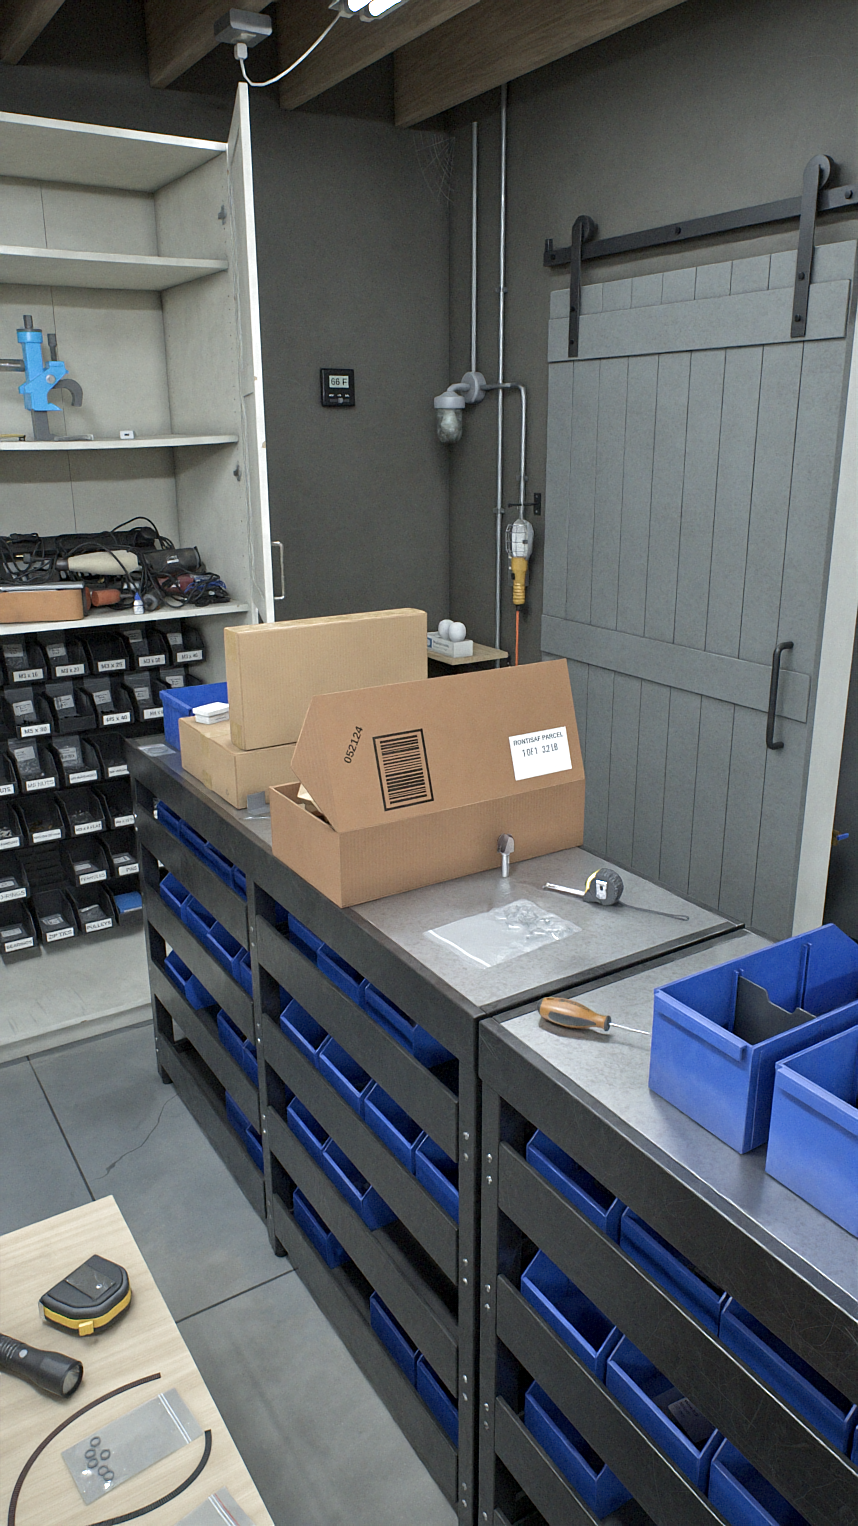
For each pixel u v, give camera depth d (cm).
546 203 321.2
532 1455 141.5
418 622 221.9
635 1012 136.4
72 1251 124.5
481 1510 158.1
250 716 206.6
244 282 246.8
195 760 226.6
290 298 341.4
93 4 291.9
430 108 327.8
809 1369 112.3
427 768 171.1
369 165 344.6
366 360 360.7
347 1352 201.5
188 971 276.5
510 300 343.1
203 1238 230.0
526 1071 126.8
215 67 312.5
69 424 312.9
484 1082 136.6
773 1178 106.2
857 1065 110.3
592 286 302.8
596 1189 139.0
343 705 163.9
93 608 293.2
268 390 345.0
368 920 162.3
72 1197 242.5
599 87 295.2
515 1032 132.1
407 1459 180.5
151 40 298.0
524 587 351.4
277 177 329.9
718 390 270.3
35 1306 116.7
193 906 254.5
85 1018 301.2
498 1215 139.5
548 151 316.7
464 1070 140.6
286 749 211.7
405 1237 189.0
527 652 366.0
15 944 322.3
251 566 291.0
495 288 344.5
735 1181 105.8
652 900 168.7
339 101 334.3
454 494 388.3
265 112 323.2
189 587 313.7
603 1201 136.9
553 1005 132.8
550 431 328.7
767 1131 110.9
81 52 293.2
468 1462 159.2
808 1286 93.2
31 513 313.4
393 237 355.0
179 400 319.1
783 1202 102.9
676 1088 116.5
